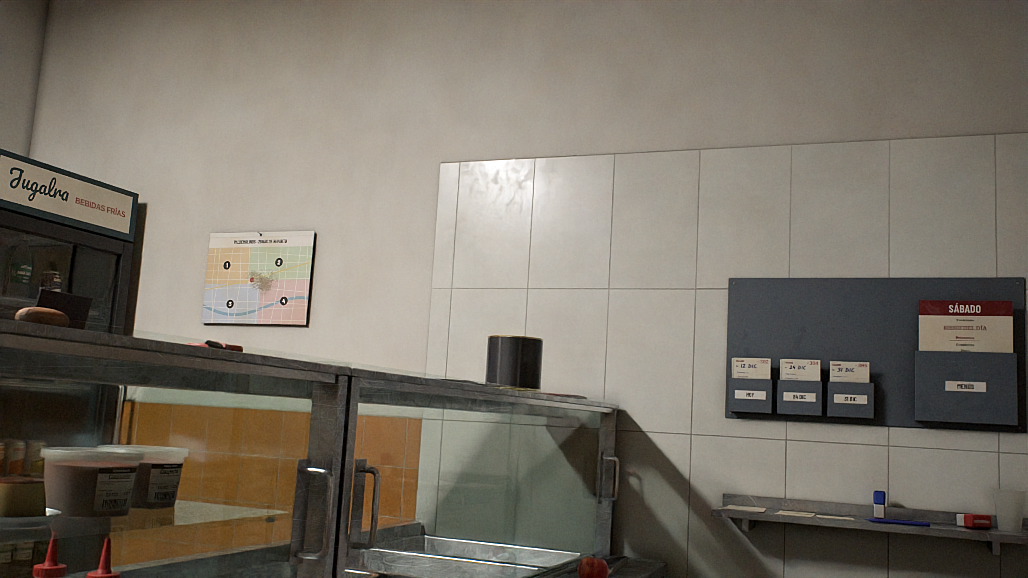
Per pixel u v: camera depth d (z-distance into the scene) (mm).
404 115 3110
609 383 2716
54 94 3710
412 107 3103
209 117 3408
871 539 2407
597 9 2913
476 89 3026
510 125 2962
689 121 2753
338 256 3122
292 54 3314
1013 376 2311
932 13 2550
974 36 2502
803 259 2570
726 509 2396
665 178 2746
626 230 2765
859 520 2301
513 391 1945
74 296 1268
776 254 2599
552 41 2952
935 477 2374
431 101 3080
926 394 2375
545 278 2836
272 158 3279
